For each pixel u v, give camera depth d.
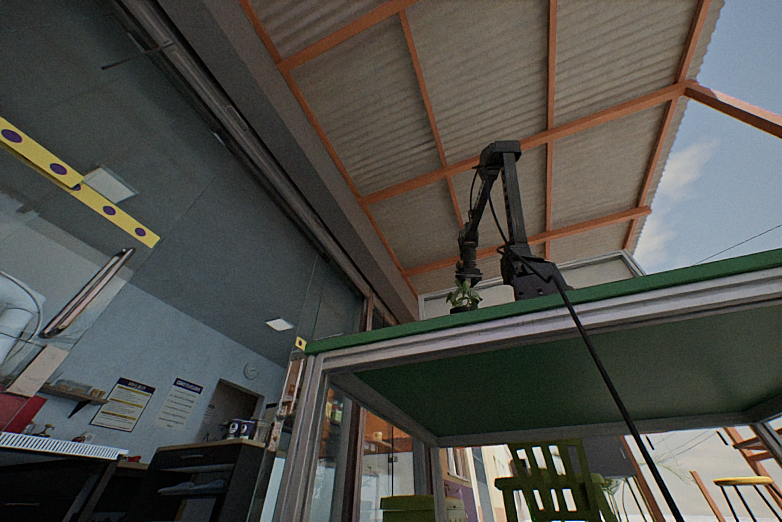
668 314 0.473
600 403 1.021
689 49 2.188
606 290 0.514
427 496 1.959
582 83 2.429
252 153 1.783
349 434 2.189
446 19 2.102
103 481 1.354
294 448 0.546
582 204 3.387
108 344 3.098
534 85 2.440
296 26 2.141
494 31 2.159
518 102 2.537
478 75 2.372
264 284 3.476
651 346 0.667
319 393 0.615
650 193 3.248
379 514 2.994
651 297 0.488
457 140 2.805
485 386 0.870
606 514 1.636
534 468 1.441
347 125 2.701
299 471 0.515
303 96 2.444
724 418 1.132
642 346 0.667
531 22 2.126
